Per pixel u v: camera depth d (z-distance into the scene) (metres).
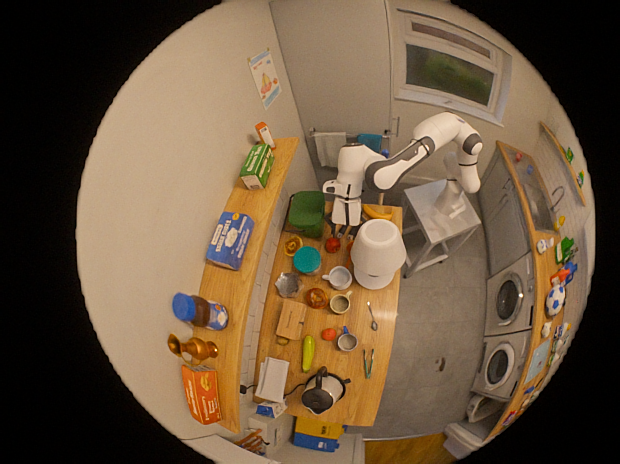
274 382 0.713
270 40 0.566
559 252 0.732
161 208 0.361
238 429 0.306
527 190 1.159
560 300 0.493
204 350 0.370
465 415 1.003
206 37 0.226
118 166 0.182
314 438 0.849
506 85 0.771
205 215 0.546
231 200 0.645
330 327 0.898
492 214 1.666
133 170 0.238
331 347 0.855
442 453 0.663
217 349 0.433
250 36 0.425
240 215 0.546
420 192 1.269
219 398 0.357
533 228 0.943
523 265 1.060
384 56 0.690
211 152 0.520
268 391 0.673
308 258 0.950
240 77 0.520
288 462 0.502
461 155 0.764
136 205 0.271
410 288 1.799
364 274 0.974
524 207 1.036
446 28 0.597
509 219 1.334
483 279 1.709
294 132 1.141
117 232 0.212
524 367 0.547
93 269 0.112
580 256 0.444
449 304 1.673
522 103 0.784
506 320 1.086
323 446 0.797
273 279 1.025
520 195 1.086
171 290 0.398
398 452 0.909
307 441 0.830
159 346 0.298
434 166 1.975
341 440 1.016
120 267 0.218
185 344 0.330
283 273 0.982
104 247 0.164
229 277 0.527
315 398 0.567
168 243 0.396
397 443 1.008
